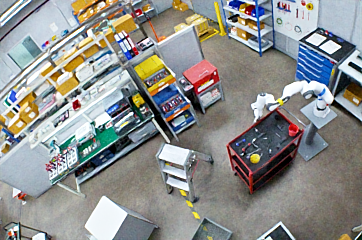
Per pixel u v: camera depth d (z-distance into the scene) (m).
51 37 5.910
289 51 3.734
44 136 2.667
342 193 2.057
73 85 2.471
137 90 3.291
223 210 2.505
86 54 2.711
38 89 2.607
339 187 2.118
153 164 3.291
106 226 1.937
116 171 3.432
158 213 2.747
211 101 3.546
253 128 2.187
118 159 3.583
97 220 2.009
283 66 3.687
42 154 3.117
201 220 2.511
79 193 3.150
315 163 2.436
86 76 2.507
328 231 1.867
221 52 4.537
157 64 2.890
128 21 2.677
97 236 1.887
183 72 3.268
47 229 3.066
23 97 2.353
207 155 2.829
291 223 2.108
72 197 3.366
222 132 3.250
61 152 3.013
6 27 4.797
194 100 3.750
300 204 2.204
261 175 2.149
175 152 2.403
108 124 3.010
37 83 2.365
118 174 3.380
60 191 3.541
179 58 3.360
